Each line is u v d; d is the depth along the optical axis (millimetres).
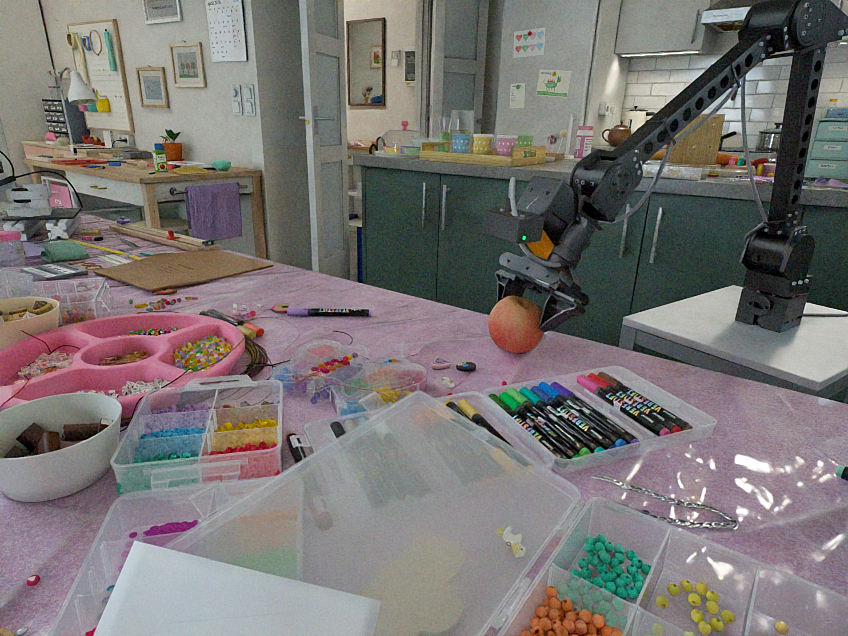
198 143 3413
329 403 651
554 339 857
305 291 1057
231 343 777
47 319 763
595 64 3328
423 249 2266
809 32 840
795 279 1044
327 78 3164
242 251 3444
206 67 3177
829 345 1019
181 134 3490
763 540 458
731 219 1589
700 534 462
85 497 488
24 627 365
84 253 1233
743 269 1605
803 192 1454
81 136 4103
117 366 664
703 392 702
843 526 478
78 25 3796
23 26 3987
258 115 3030
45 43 4106
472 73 4199
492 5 4237
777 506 499
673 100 828
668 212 1681
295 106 3195
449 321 921
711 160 1846
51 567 415
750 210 1557
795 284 1042
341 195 3506
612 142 3490
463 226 2123
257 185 3133
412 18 4666
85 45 3791
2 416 514
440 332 873
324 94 3151
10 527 453
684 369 765
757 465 556
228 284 1088
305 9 2832
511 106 3655
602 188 752
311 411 633
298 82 3176
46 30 4107
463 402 630
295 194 3336
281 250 3344
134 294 1015
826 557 443
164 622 298
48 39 4126
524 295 2045
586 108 3443
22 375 693
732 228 1594
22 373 693
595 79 3380
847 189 1425
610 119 3739
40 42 4082
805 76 922
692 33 3247
